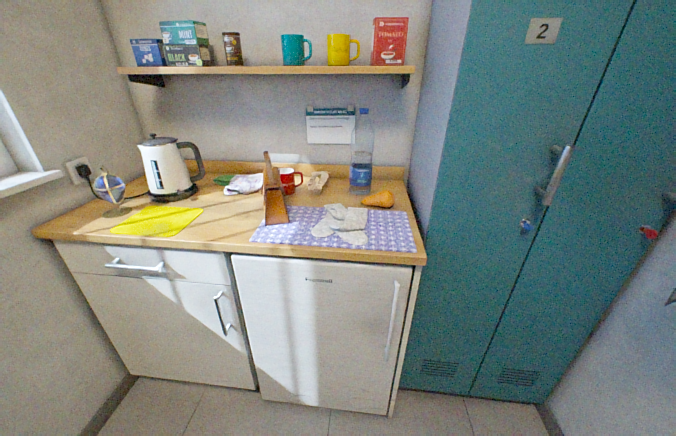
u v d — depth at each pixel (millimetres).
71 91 988
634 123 643
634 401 821
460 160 732
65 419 1032
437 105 812
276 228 879
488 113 670
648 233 745
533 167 718
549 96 638
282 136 1247
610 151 678
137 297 1008
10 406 862
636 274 837
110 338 1157
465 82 645
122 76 1190
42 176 887
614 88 616
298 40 936
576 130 665
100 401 1173
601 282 857
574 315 931
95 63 1069
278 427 1177
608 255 811
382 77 1086
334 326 944
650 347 786
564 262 839
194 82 1181
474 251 859
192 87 1192
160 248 878
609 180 710
